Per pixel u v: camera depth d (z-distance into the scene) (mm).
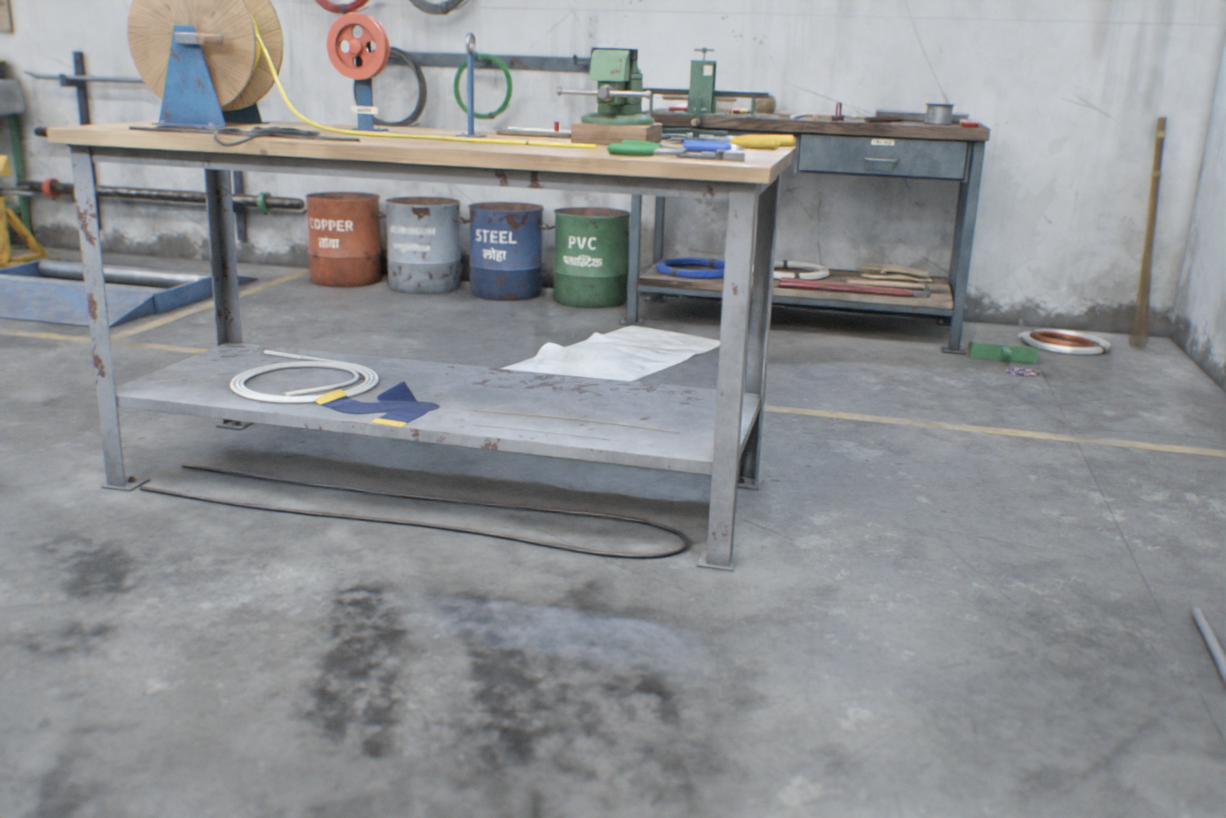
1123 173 4541
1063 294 4728
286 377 2839
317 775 1669
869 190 4794
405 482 2820
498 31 4975
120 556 2360
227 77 2630
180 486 2745
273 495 2709
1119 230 4606
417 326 4434
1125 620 2231
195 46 2604
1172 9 4336
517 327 4473
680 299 5106
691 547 2498
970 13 4507
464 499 2695
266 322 4415
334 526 2545
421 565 2366
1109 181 4562
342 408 2598
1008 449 3221
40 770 1659
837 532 2606
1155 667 2057
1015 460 3132
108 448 2691
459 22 5005
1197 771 1752
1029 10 4454
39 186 5626
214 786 1637
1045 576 2414
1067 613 2251
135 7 2634
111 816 1566
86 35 5453
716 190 2179
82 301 4441
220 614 2133
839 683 1967
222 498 2681
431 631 2097
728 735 1804
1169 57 4385
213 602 2178
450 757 1723
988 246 4744
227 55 2614
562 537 2528
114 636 2041
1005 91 4558
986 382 3910
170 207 5613
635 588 2295
